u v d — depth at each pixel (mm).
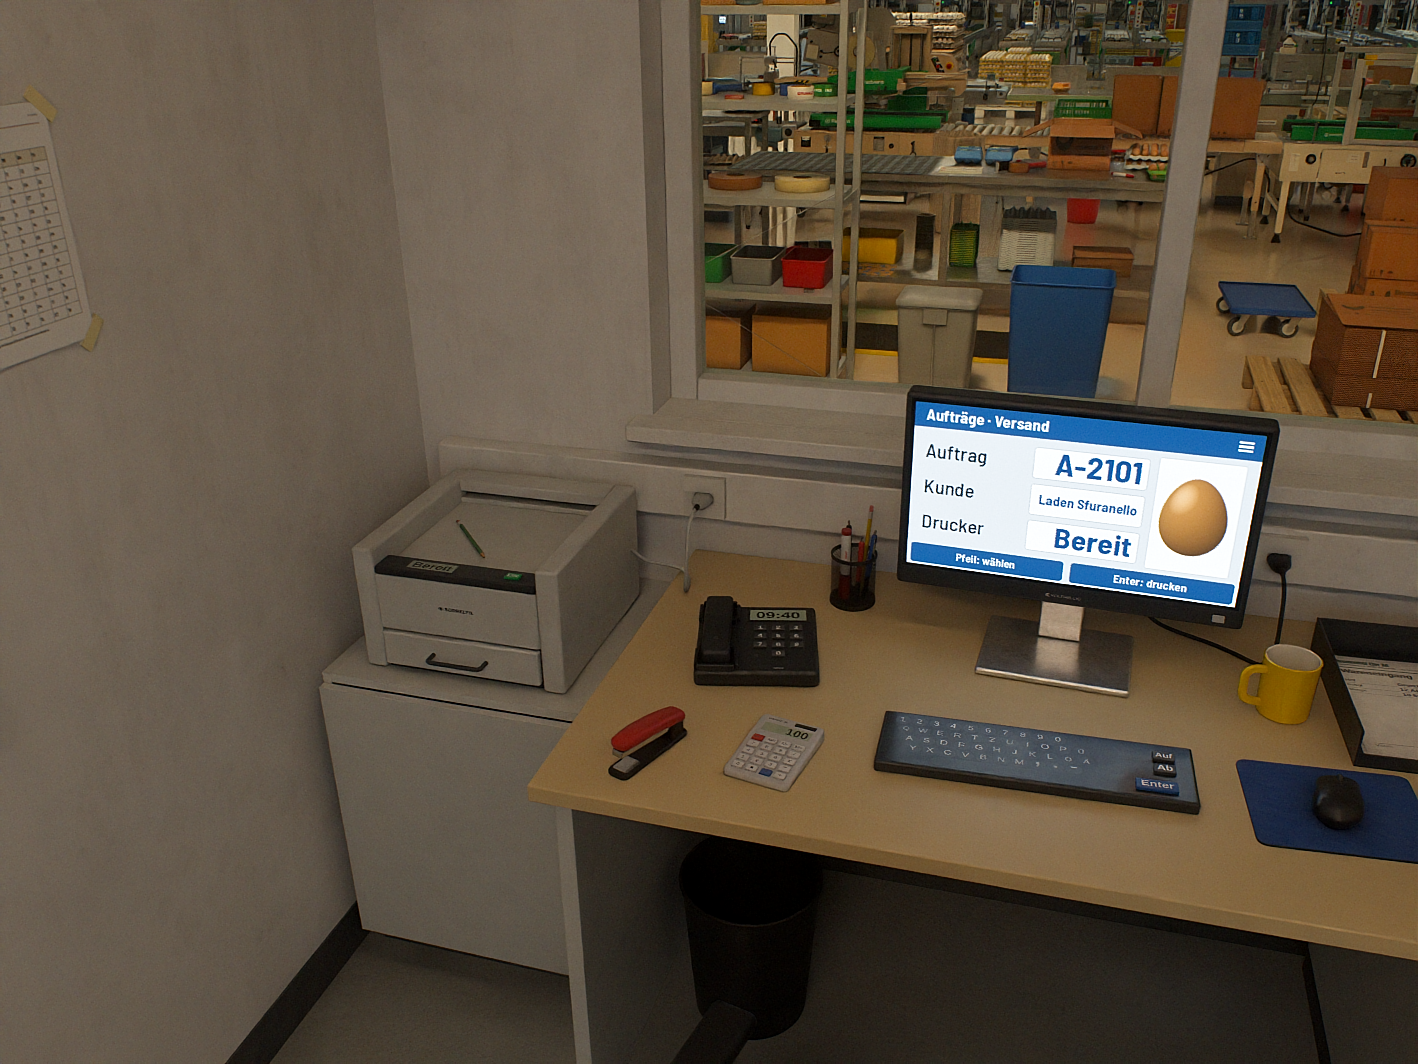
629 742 1689
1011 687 1909
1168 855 1541
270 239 1925
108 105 1573
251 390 1922
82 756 1656
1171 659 1979
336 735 2158
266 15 1853
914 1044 2187
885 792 1669
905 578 2018
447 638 2069
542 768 1730
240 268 1863
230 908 2013
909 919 2478
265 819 2083
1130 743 1735
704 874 2273
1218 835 1575
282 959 2177
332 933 2325
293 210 1974
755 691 1908
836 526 2219
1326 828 1578
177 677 1827
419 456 2458
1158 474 1803
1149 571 1868
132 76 1607
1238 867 1518
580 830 1787
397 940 2441
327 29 2005
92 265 1578
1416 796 1642
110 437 1643
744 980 2122
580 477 2334
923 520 1963
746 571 2290
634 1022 2168
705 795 1669
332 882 2313
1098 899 1497
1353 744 1714
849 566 2150
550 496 2270
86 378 1590
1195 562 1838
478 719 2045
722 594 2207
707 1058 1347
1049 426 1830
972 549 1954
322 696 2129
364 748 2151
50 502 1555
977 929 2449
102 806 1703
